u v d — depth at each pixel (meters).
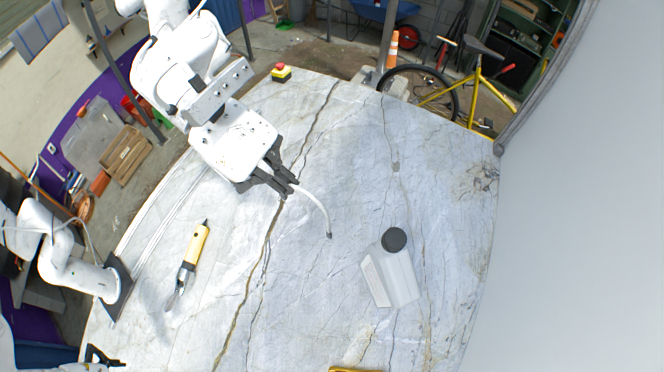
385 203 0.681
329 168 0.731
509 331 0.362
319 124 0.824
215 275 0.545
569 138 0.384
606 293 0.162
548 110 0.508
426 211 0.674
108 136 1.422
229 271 0.555
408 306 0.539
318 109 0.865
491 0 1.715
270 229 0.622
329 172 0.724
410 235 0.635
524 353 0.280
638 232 0.129
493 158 0.803
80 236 1.189
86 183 1.410
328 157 0.752
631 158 0.166
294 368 0.450
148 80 0.205
